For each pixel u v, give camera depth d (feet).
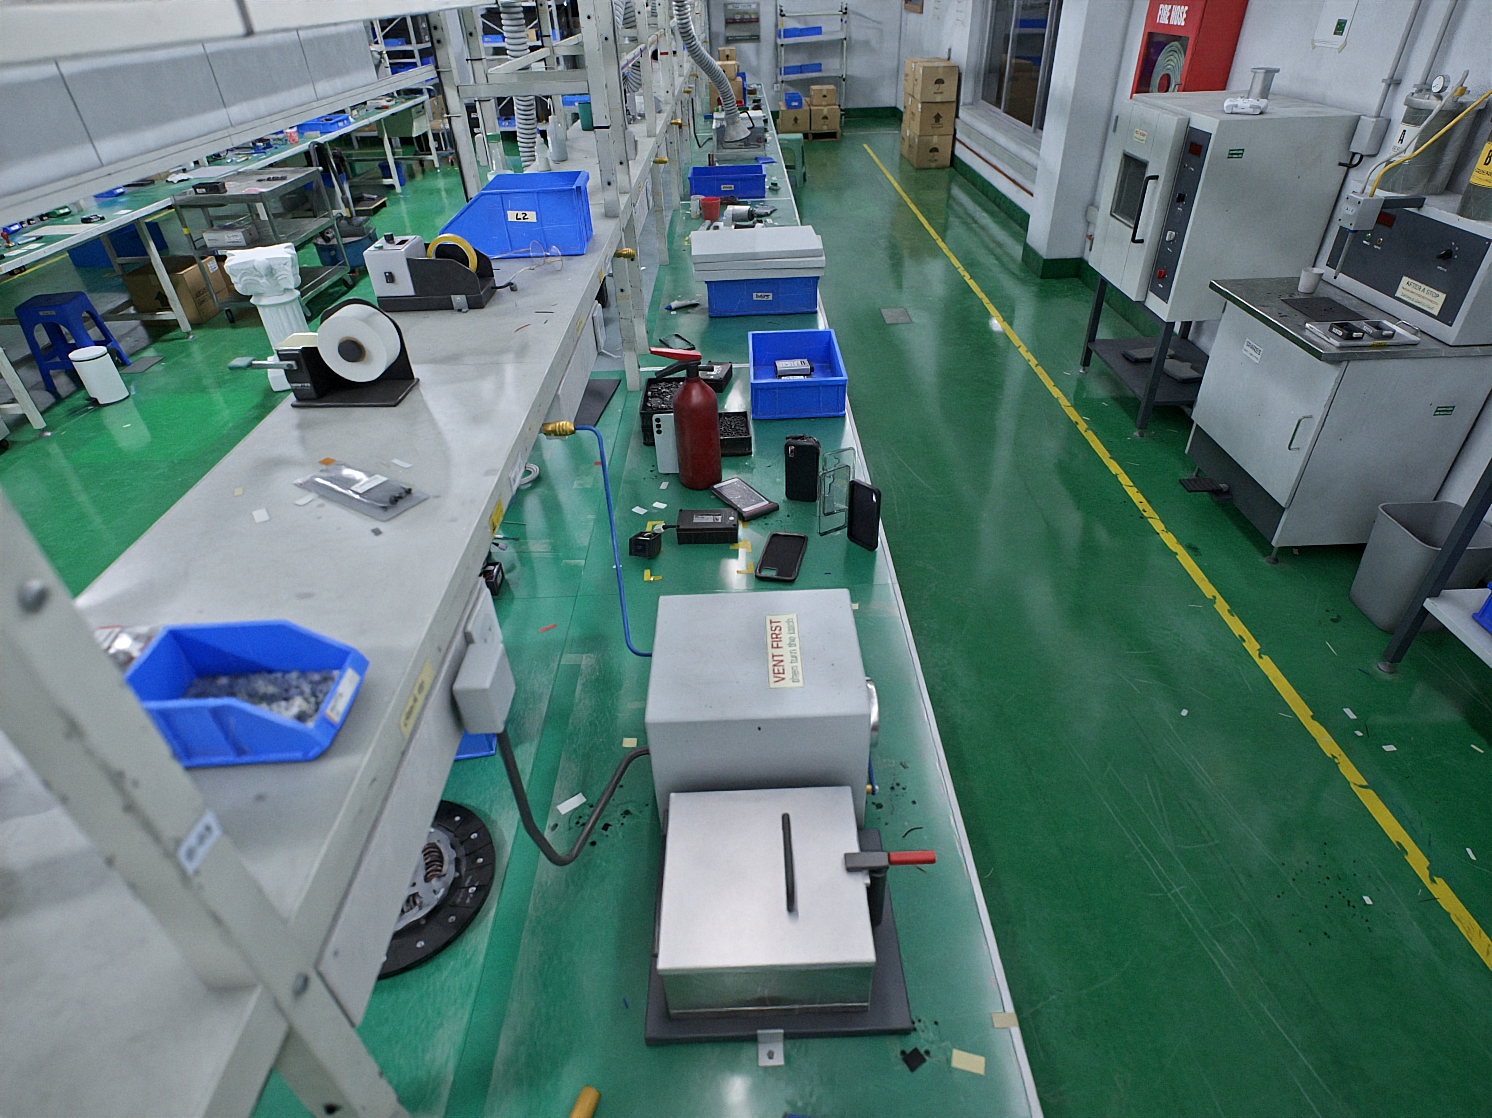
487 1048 3.243
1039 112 22.937
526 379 4.435
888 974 3.369
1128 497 11.348
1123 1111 5.303
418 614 2.808
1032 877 6.678
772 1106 3.048
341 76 5.131
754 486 6.730
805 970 3.056
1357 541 9.729
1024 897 6.537
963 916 3.635
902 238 22.525
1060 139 17.828
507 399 4.230
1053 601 9.551
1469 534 7.458
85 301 15.551
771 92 40.195
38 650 1.250
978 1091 3.069
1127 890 6.560
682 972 3.030
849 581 5.648
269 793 2.201
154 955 1.839
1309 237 11.039
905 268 20.274
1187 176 10.946
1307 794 7.258
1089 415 13.429
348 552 3.128
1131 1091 5.395
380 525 3.278
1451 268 8.290
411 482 3.554
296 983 1.886
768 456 7.139
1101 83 17.000
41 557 1.261
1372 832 6.926
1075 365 15.106
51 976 1.807
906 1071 3.132
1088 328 14.386
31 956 1.846
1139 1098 5.360
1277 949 6.136
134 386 15.600
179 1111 1.581
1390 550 8.704
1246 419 10.076
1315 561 10.031
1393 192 9.040
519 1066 3.186
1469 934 6.183
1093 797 7.298
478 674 2.881
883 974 3.370
